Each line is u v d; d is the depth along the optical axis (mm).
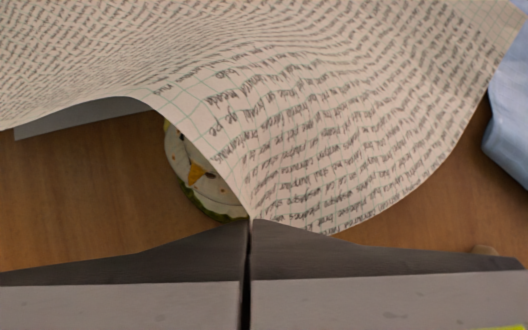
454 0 157
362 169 127
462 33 158
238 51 105
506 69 155
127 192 196
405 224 178
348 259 55
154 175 193
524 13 146
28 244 207
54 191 201
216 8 170
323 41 152
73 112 195
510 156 147
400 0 163
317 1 167
